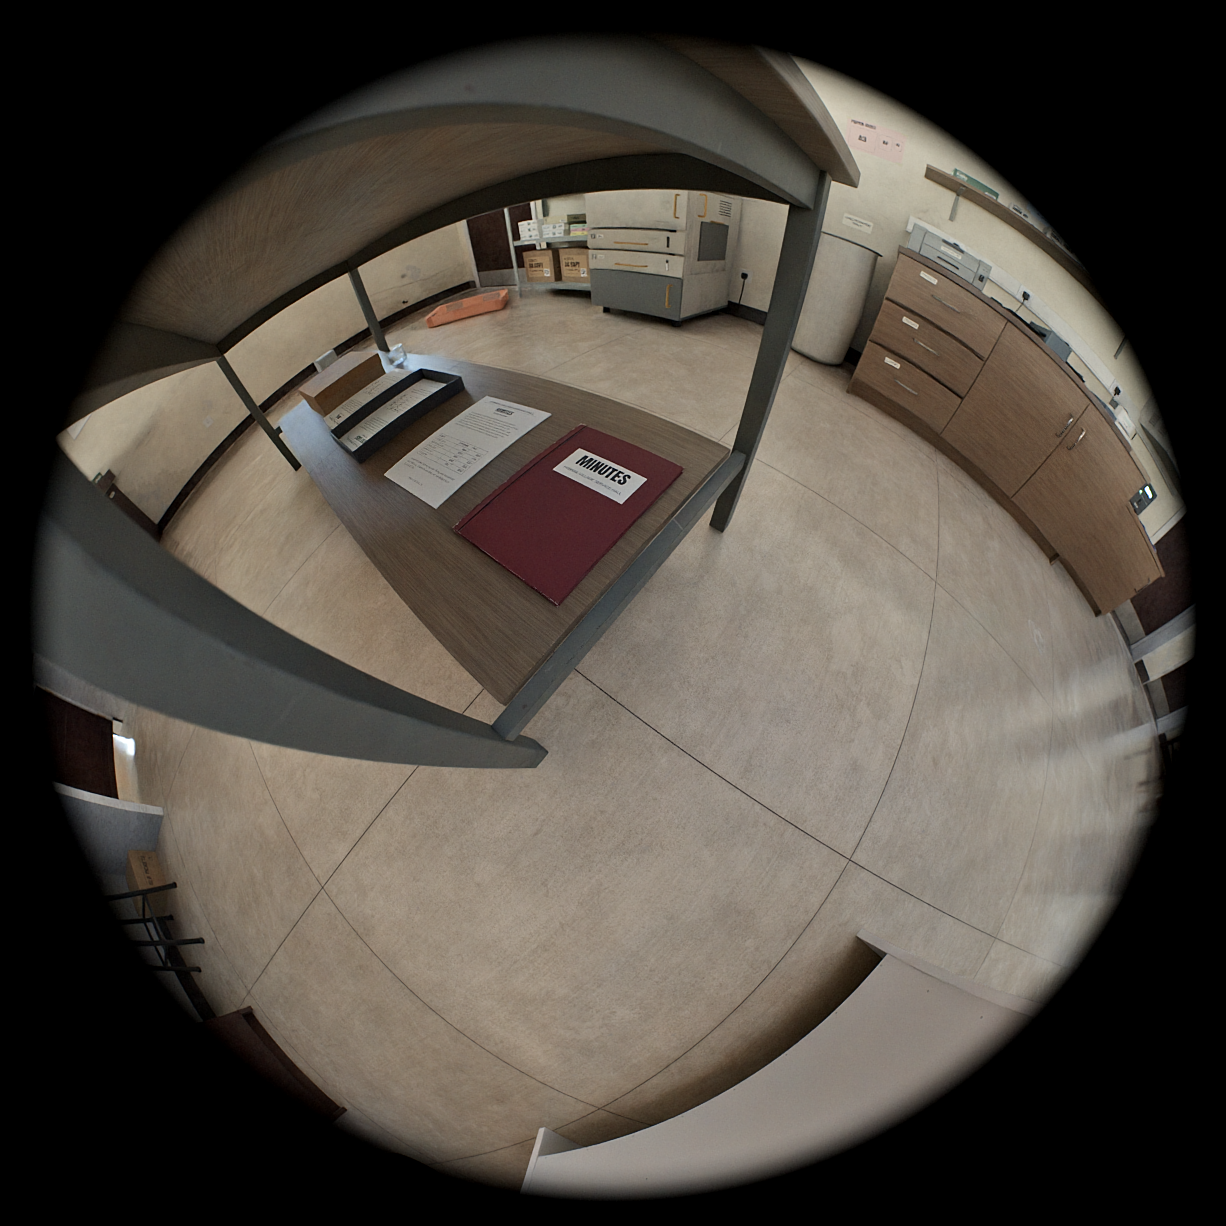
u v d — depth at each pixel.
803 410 1.033
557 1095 0.208
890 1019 0.136
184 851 0.327
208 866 0.340
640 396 1.041
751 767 0.543
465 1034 0.286
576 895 0.455
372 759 0.160
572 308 1.626
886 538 0.762
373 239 0.439
